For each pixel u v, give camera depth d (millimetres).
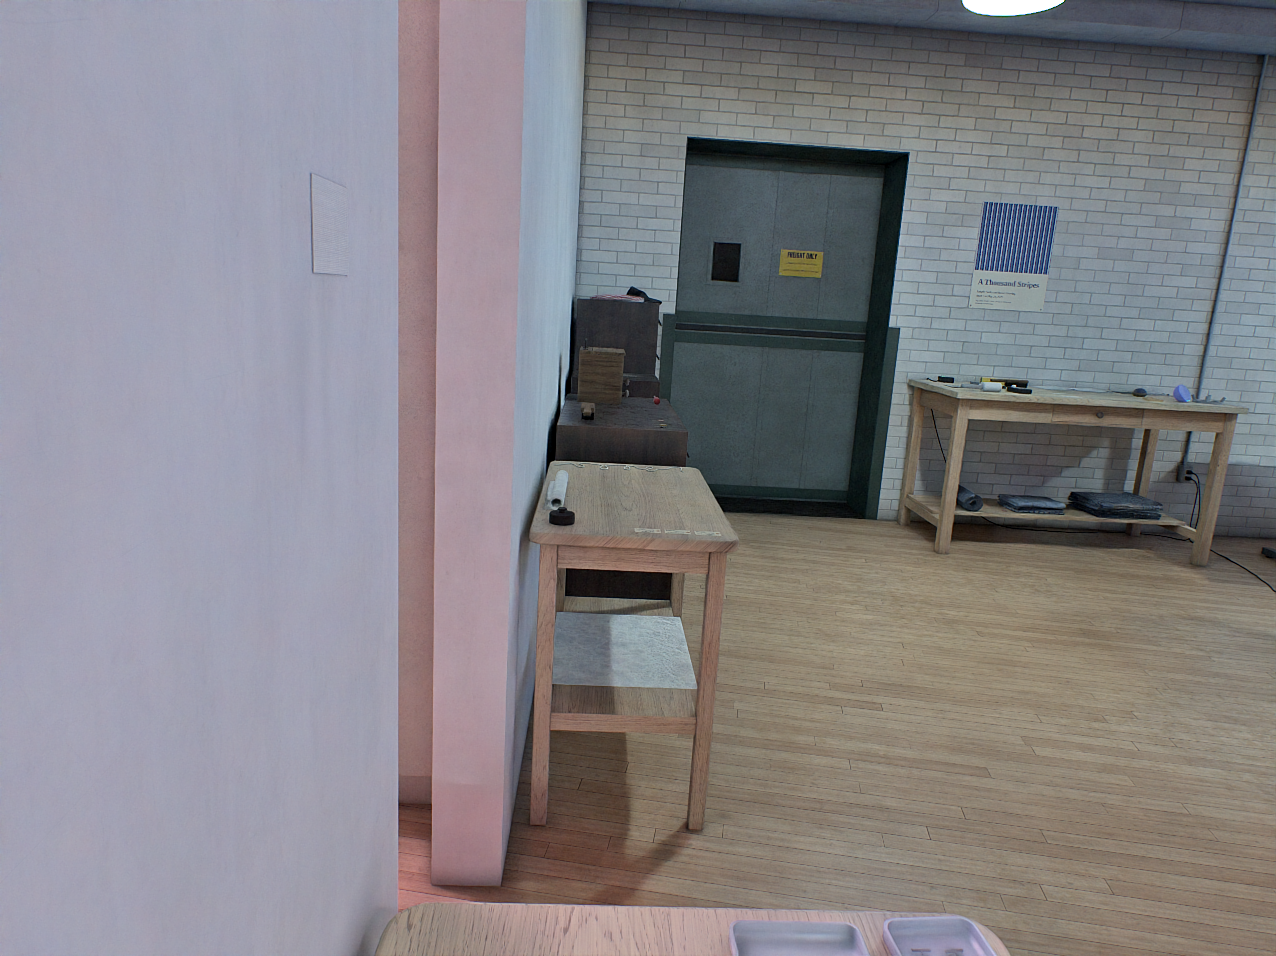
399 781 2100
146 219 287
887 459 5254
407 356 1880
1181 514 5410
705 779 2049
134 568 290
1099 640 3501
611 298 4555
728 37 4702
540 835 2021
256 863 415
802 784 2306
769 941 635
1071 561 4652
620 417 3056
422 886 1825
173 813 327
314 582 482
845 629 3453
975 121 4850
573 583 2912
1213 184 4979
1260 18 4154
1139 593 4159
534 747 2013
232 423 363
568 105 3124
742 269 5372
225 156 343
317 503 481
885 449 5235
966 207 4950
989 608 3810
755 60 4733
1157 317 5133
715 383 5523
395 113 612
